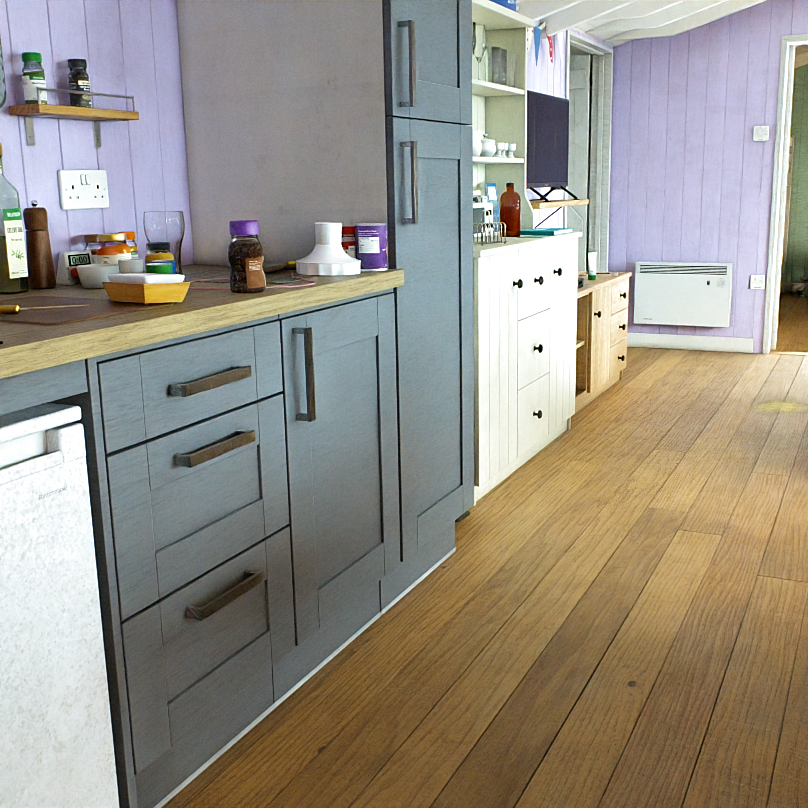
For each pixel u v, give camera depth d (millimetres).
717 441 4175
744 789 1801
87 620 1484
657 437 4261
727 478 3658
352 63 2275
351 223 2363
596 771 1865
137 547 1574
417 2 2344
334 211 2376
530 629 2461
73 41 2152
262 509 1895
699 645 2359
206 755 1903
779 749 1925
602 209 6379
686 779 1834
